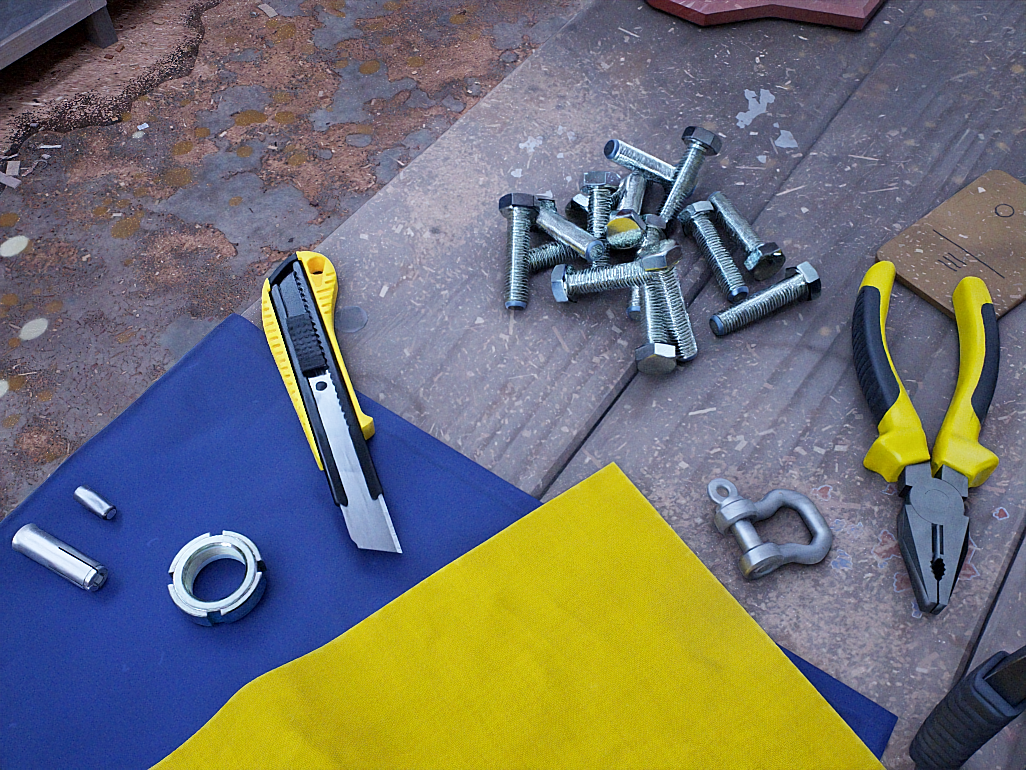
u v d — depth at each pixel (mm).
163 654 388
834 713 375
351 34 2046
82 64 1961
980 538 422
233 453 442
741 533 408
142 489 431
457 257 515
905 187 550
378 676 382
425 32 2053
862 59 617
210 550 403
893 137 575
